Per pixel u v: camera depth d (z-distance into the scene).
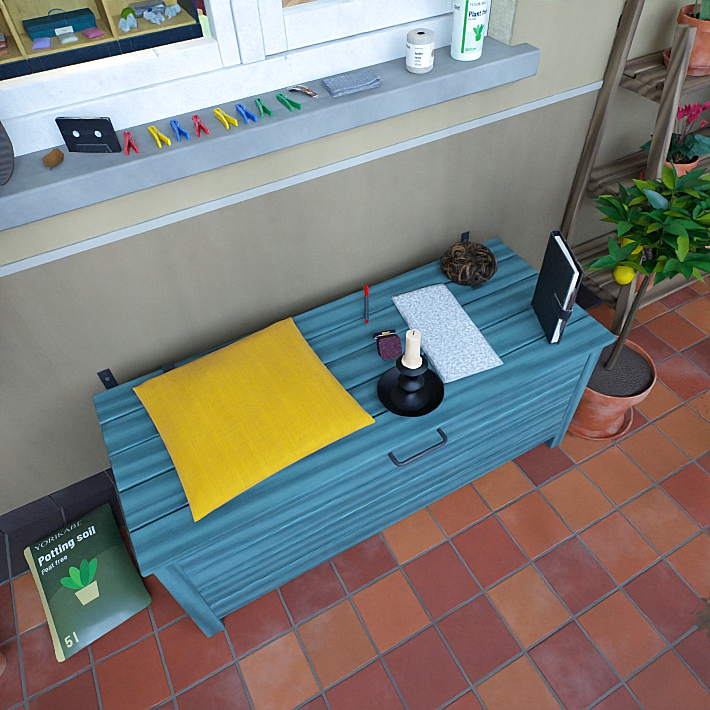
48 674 1.309
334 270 1.500
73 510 1.588
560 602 1.377
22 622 1.389
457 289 1.446
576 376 1.404
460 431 1.276
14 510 1.504
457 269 1.424
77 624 1.329
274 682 1.282
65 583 1.377
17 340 1.182
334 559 1.468
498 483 1.598
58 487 1.533
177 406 1.158
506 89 1.382
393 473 1.250
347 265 1.512
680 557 1.440
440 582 1.419
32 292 1.128
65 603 1.350
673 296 2.088
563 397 1.448
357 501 1.254
